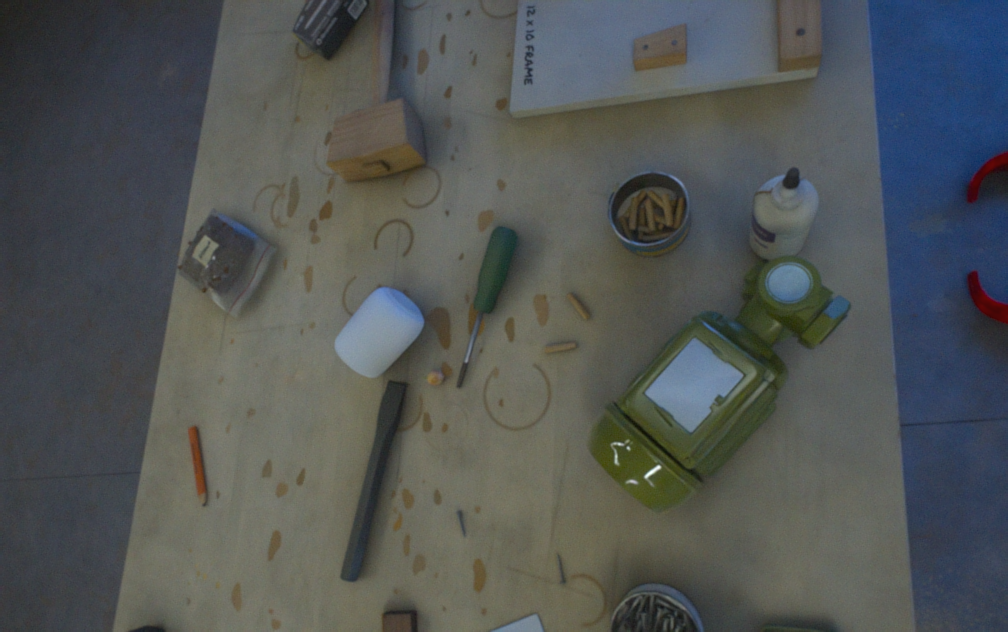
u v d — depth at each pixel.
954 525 1.190
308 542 0.752
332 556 0.735
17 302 2.523
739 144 0.655
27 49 2.935
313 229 0.860
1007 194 1.276
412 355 0.754
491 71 0.801
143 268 2.267
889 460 0.542
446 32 0.845
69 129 2.651
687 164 0.672
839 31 0.640
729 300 0.624
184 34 2.482
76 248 2.449
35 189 2.651
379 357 0.705
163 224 2.278
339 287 0.820
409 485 0.717
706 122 0.674
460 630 0.656
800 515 0.559
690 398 0.460
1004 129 1.303
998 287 1.246
